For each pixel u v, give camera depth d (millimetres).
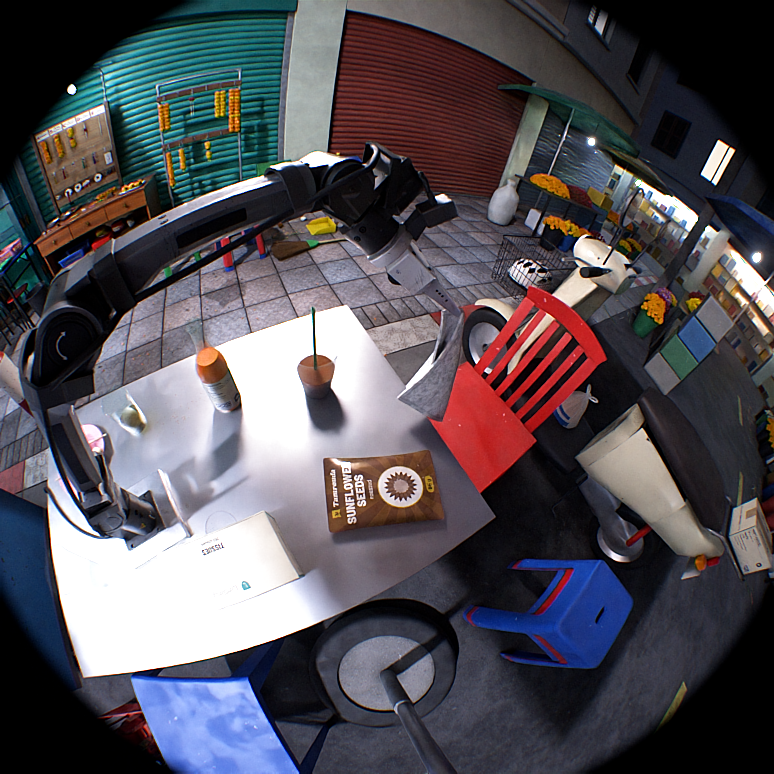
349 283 1961
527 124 2875
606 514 979
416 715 355
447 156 3168
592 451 937
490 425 946
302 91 1729
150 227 145
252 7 693
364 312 1809
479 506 483
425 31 1416
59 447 150
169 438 458
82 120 685
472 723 575
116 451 411
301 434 516
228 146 1932
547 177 2784
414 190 290
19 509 393
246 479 450
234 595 285
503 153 3382
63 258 1357
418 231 319
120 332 1436
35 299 1054
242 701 349
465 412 960
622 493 803
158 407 488
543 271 1054
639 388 1895
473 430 923
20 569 279
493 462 864
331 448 510
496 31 1398
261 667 493
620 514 909
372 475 467
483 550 1078
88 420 424
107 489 250
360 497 444
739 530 351
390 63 1748
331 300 1827
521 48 1627
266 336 637
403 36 1444
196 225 163
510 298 2192
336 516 428
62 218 1053
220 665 622
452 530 453
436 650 712
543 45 1547
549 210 4960
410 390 524
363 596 371
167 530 350
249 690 377
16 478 664
